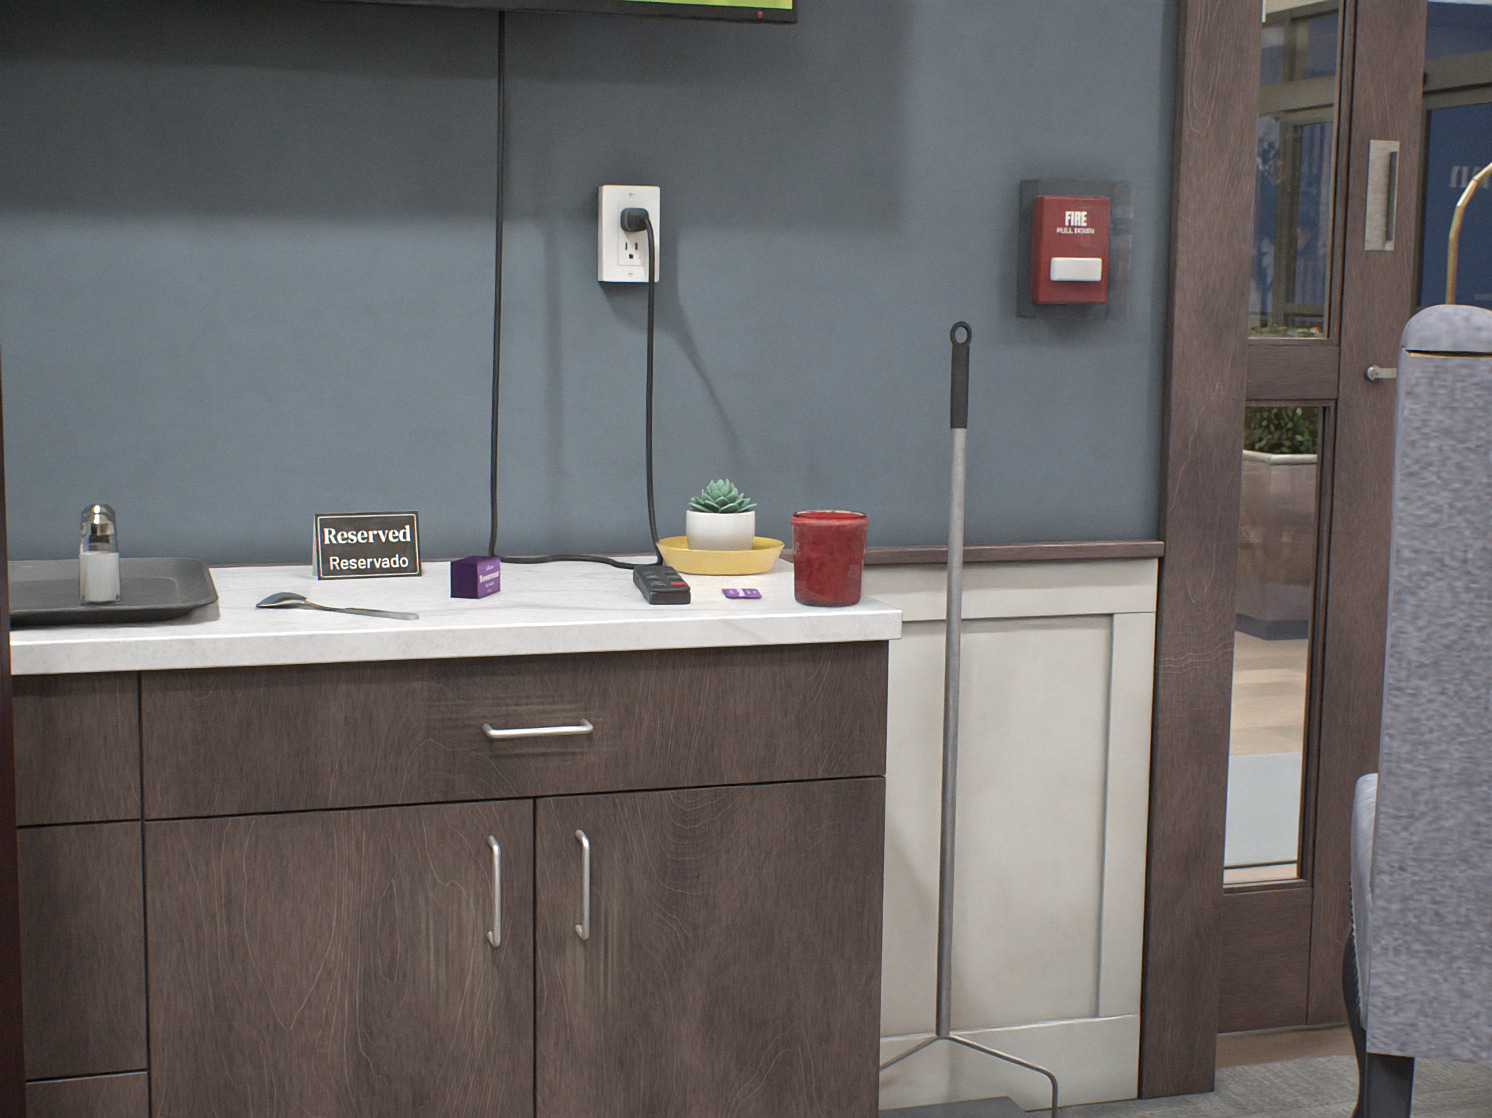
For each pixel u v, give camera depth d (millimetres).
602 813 2180
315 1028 2120
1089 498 2827
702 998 2240
